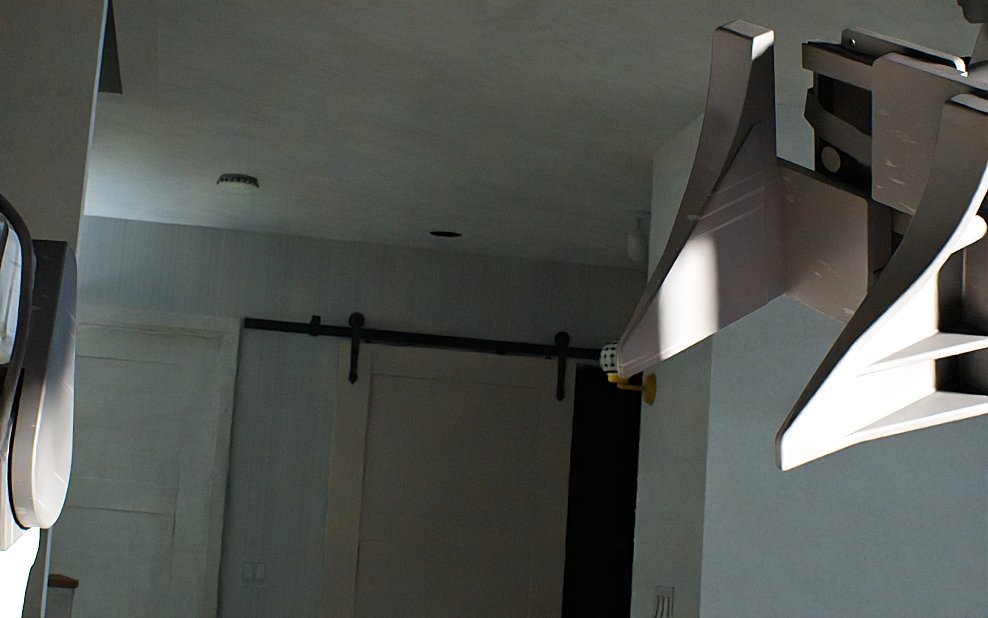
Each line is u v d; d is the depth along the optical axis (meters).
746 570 4.000
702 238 0.560
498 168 5.078
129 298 6.200
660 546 4.339
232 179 5.367
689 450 4.170
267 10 3.723
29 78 3.415
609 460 7.932
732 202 0.565
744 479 4.033
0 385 0.727
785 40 3.697
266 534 6.170
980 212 0.495
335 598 6.130
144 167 5.364
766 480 4.043
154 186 5.642
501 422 6.356
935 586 4.087
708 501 4.007
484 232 6.068
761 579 4.004
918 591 4.077
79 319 6.152
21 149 3.391
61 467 0.745
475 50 3.923
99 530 6.127
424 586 6.209
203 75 4.270
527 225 5.894
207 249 6.283
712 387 4.051
